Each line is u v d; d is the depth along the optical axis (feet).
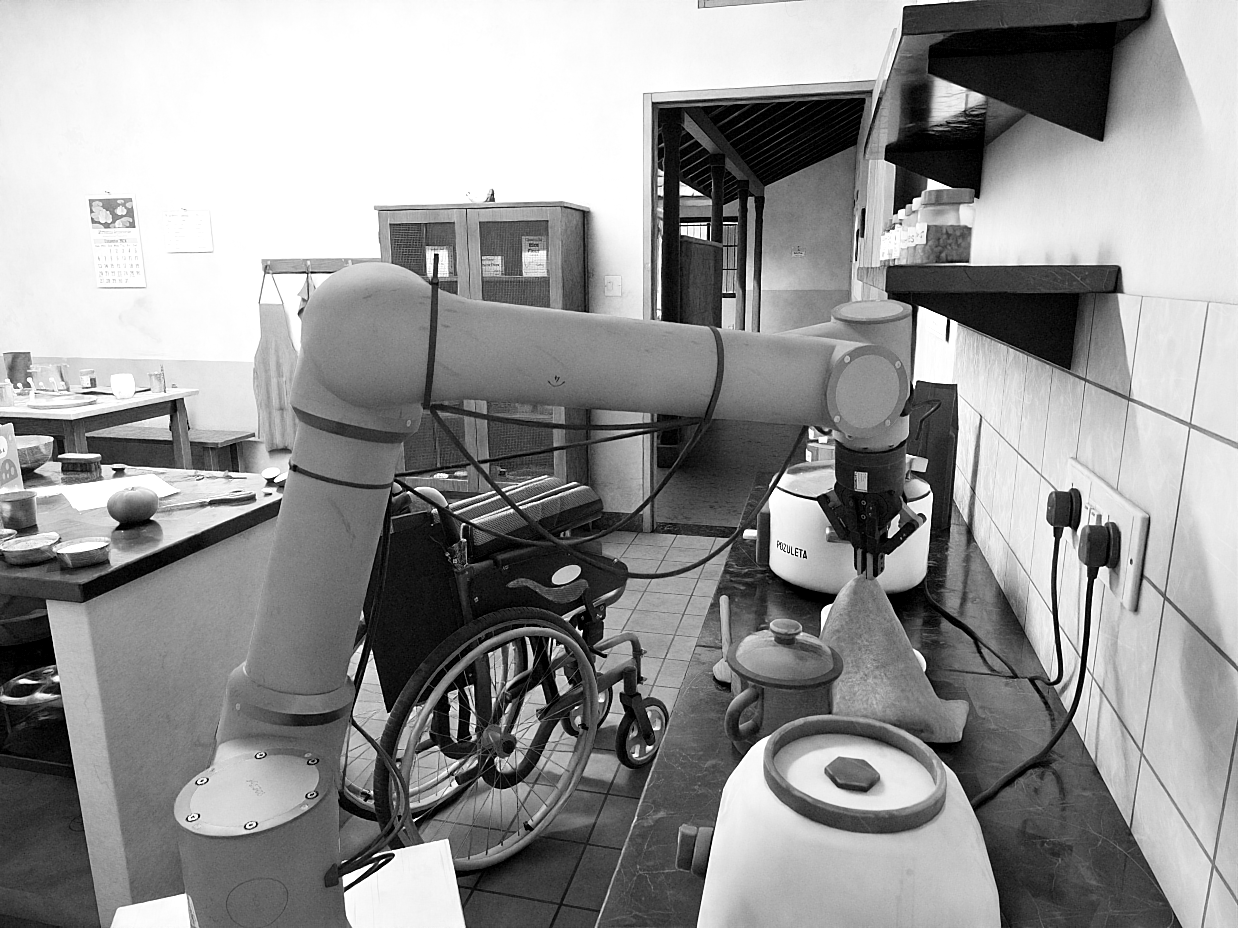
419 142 13.724
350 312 1.988
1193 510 2.226
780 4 12.030
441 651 5.625
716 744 3.025
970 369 5.753
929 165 5.904
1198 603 2.171
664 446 18.792
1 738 5.708
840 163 41.903
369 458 2.416
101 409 12.112
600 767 7.553
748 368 2.234
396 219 12.583
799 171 42.433
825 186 42.299
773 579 4.627
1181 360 2.347
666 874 2.377
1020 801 2.693
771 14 12.086
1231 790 1.956
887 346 2.725
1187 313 2.322
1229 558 2.019
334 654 2.523
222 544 6.157
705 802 2.697
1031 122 4.418
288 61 13.948
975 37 2.981
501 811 6.327
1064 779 2.807
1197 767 2.132
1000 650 3.754
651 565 12.695
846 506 3.106
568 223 12.482
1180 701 2.248
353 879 2.845
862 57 11.931
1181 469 2.312
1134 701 2.566
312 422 2.361
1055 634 3.177
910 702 3.035
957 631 3.953
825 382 2.304
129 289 15.644
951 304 3.456
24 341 16.472
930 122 4.723
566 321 2.103
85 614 5.038
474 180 13.646
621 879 2.359
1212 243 2.251
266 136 14.332
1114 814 2.626
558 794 6.671
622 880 2.355
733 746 3.012
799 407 2.322
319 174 14.256
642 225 13.174
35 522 5.920
